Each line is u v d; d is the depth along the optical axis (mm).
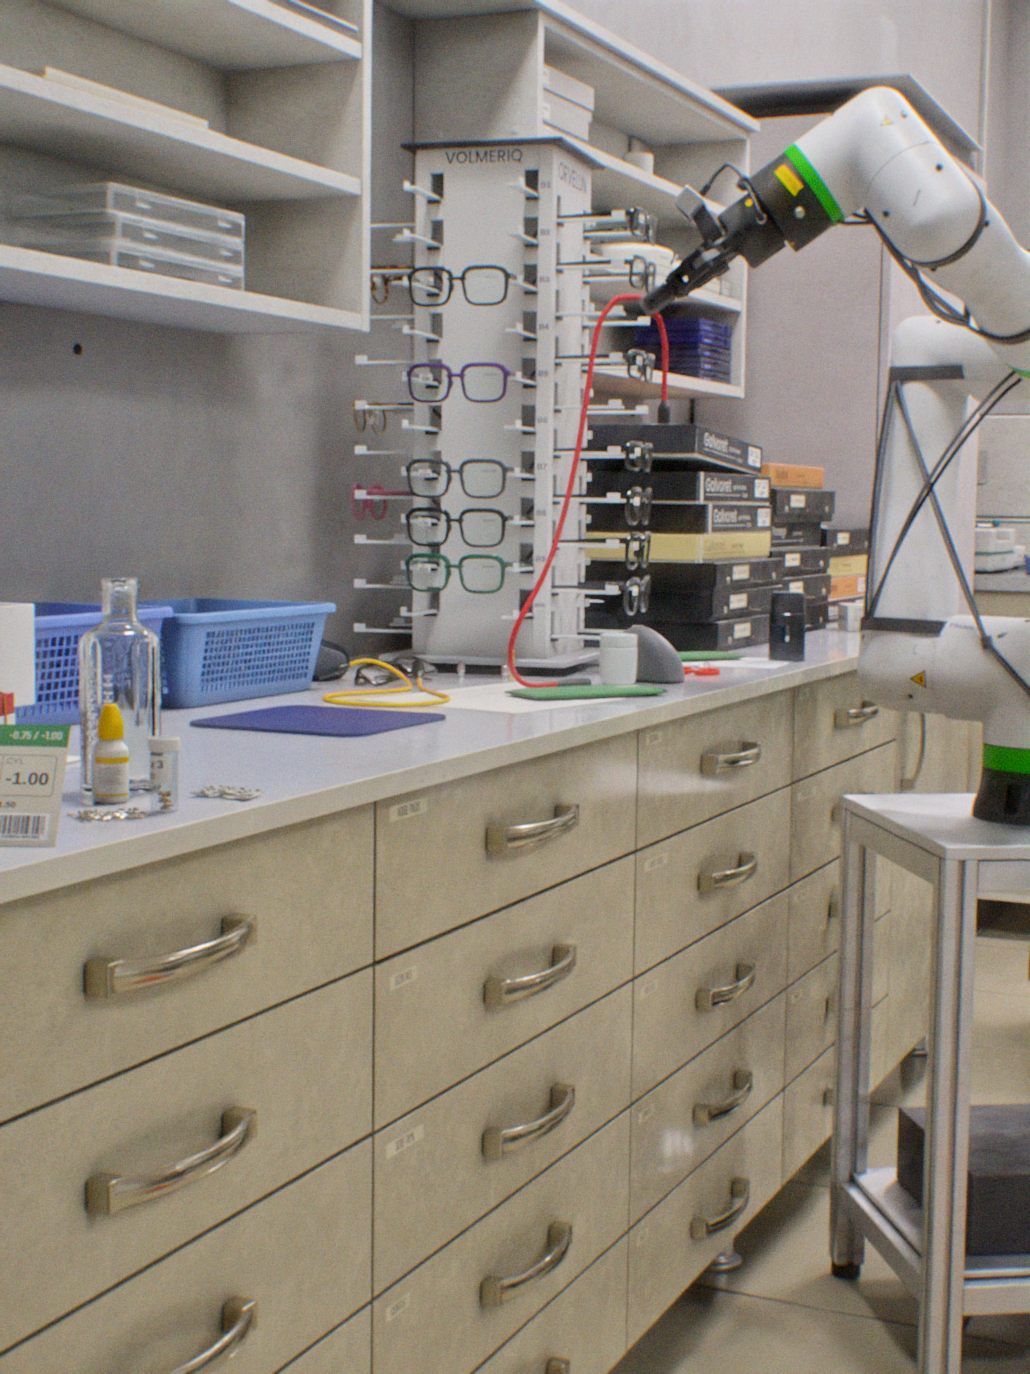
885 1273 2712
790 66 4527
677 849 2285
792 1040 2770
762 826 2587
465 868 1765
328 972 1546
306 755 1672
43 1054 1222
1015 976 4455
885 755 3188
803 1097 2838
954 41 6051
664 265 3321
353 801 1518
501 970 1848
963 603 4599
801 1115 2833
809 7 4641
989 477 5548
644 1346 2467
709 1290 2646
